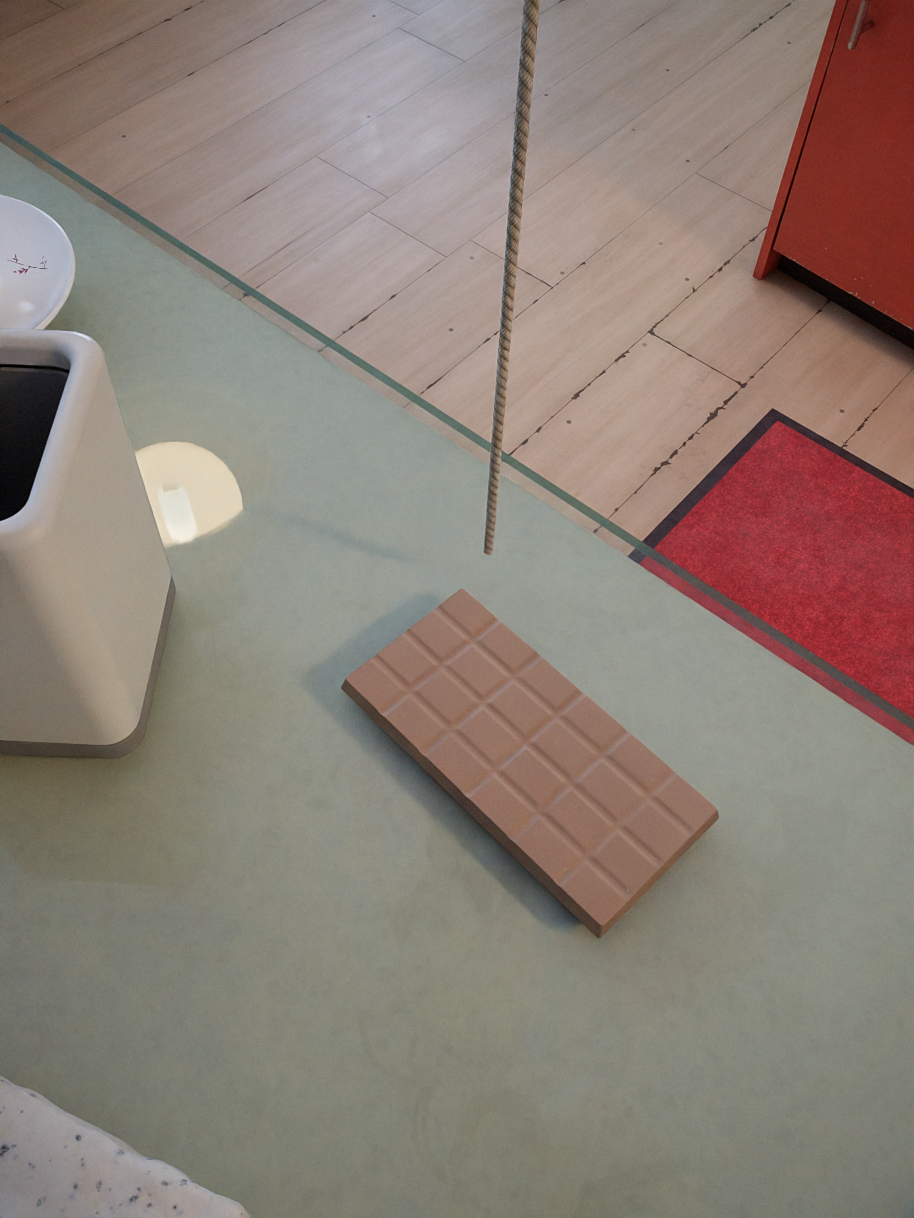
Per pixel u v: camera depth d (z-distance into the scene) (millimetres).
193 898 437
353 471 559
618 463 1776
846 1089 405
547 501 1730
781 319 1970
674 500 1737
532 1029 413
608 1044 411
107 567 404
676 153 2229
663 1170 388
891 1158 392
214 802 460
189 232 2060
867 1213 383
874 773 474
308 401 585
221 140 2216
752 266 2046
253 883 441
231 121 2252
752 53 2435
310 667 496
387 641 505
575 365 1894
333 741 476
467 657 482
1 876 440
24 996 415
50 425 417
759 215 2128
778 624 1608
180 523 539
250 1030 411
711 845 455
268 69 2356
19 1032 408
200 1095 398
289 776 467
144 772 466
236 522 540
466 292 1989
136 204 2101
